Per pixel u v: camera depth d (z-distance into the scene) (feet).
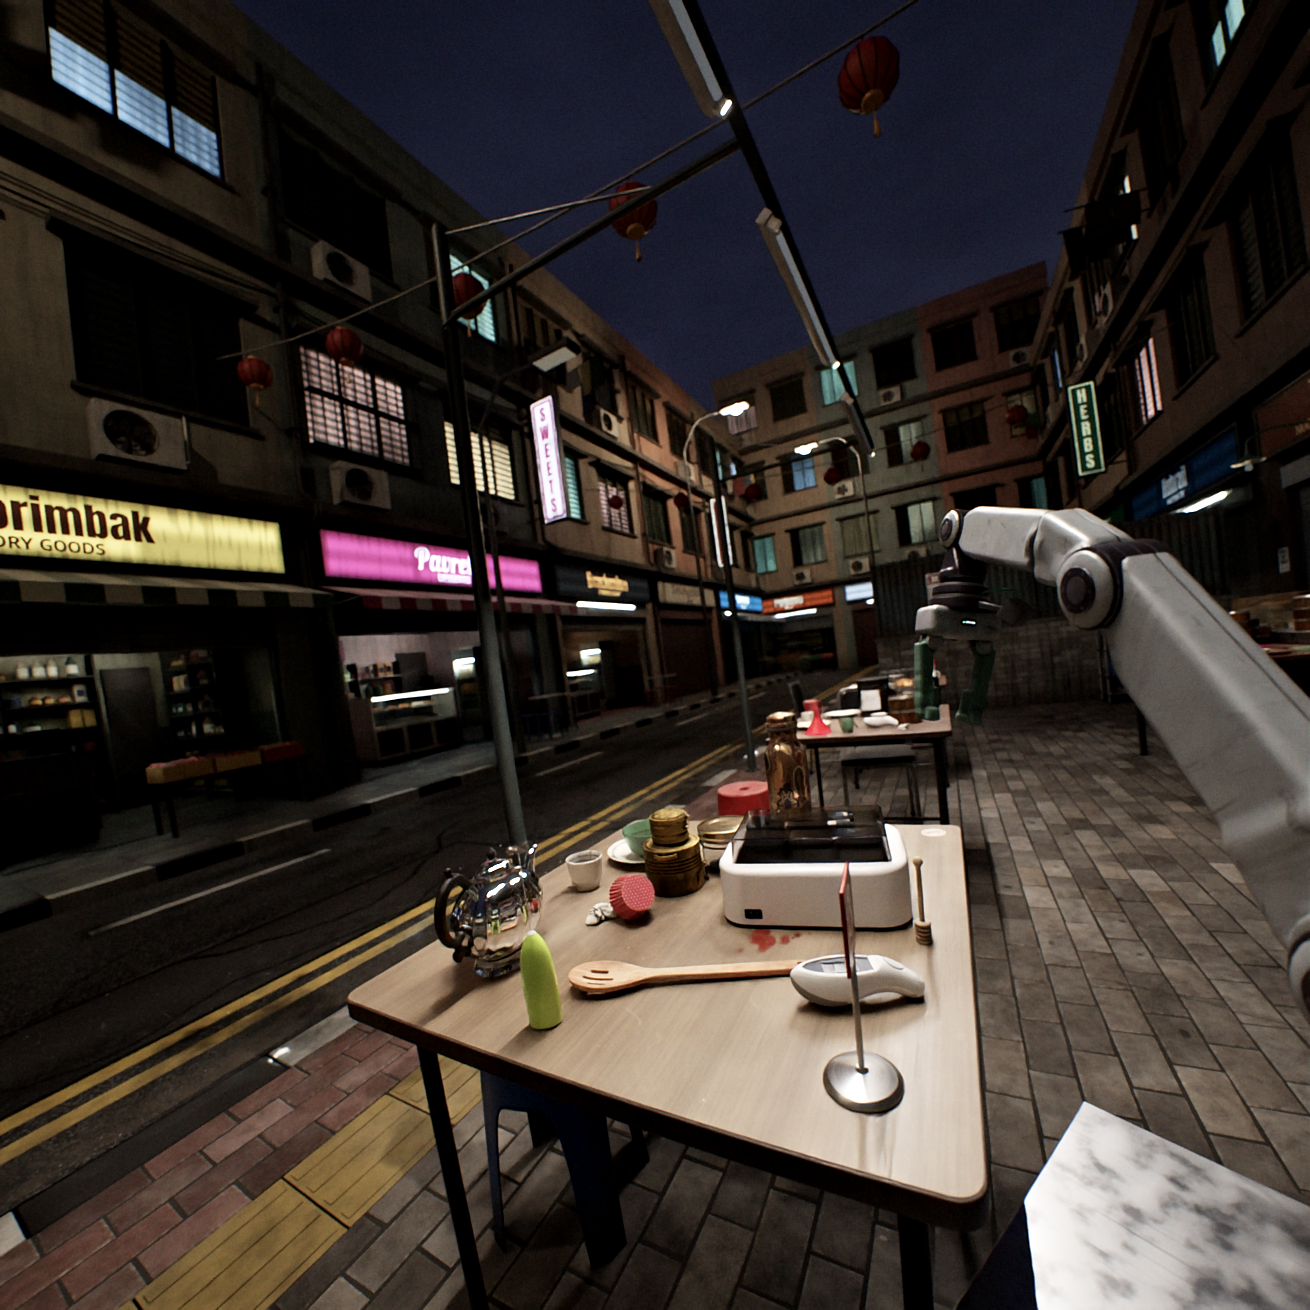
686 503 35.302
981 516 1.859
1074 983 5.108
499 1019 1.995
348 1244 3.439
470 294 12.705
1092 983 5.056
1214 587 19.026
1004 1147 3.555
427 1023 2.014
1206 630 1.084
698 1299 2.906
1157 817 8.767
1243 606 12.990
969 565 2.003
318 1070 5.275
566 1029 1.893
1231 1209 1.448
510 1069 1.755
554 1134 4.212
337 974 7.234
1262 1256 1.320
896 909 2.251
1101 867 7.372
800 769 3.245
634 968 2.166
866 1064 1.494
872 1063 1.499
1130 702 19.522
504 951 2.314
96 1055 5.794
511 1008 2.059
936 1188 1.139
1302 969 0.860
